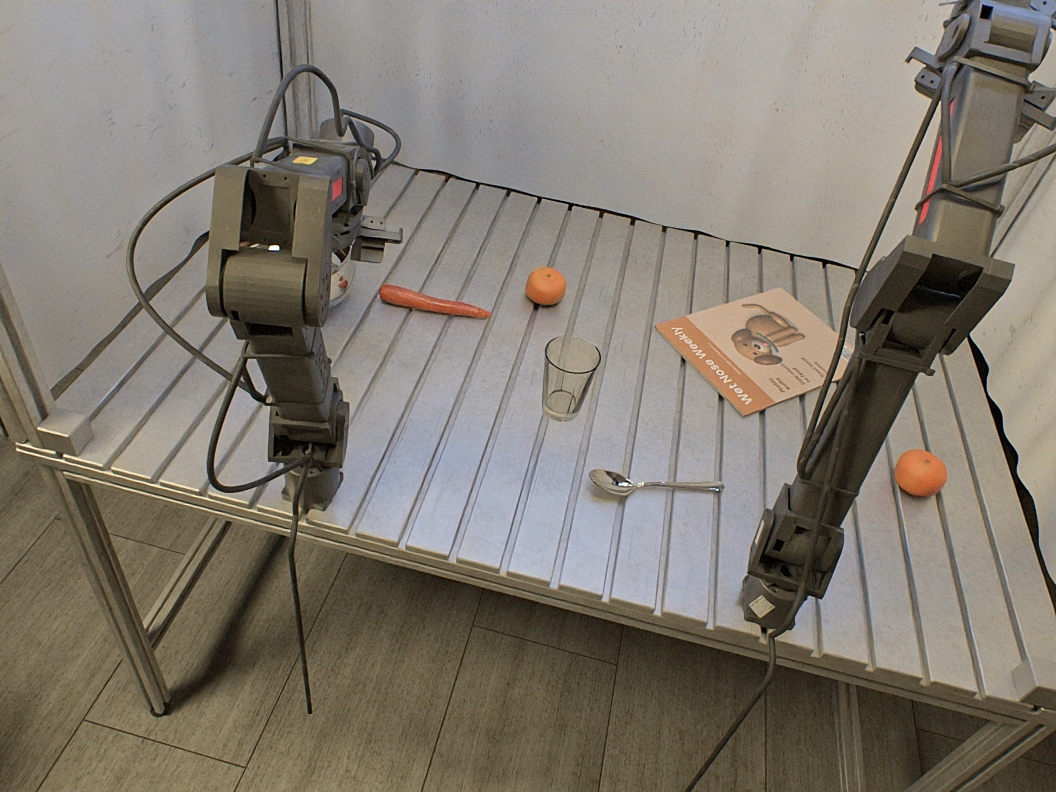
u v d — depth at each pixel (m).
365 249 1.025
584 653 1.629
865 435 0.749
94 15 0.905
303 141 0.787
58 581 1.592
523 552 0.906
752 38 1.229
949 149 0.646
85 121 0.929
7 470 1.765
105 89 0.956
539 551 0.909
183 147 1.149
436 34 1.331
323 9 1.334
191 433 0.982
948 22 0.770
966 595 0.944
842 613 0.902
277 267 0.612
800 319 1.296
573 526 0.941
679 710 1.568
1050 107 1.168
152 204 1.100
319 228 0.611
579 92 1.341
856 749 1.331
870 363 0.719
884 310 0.692
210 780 1.367
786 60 1.233
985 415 1.189
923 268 0.638
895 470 1.054
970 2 0.753
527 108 1.376
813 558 0.808
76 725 1.402
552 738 1.495
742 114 1.307
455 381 1.093
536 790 1.425
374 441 0.996
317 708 1.478
